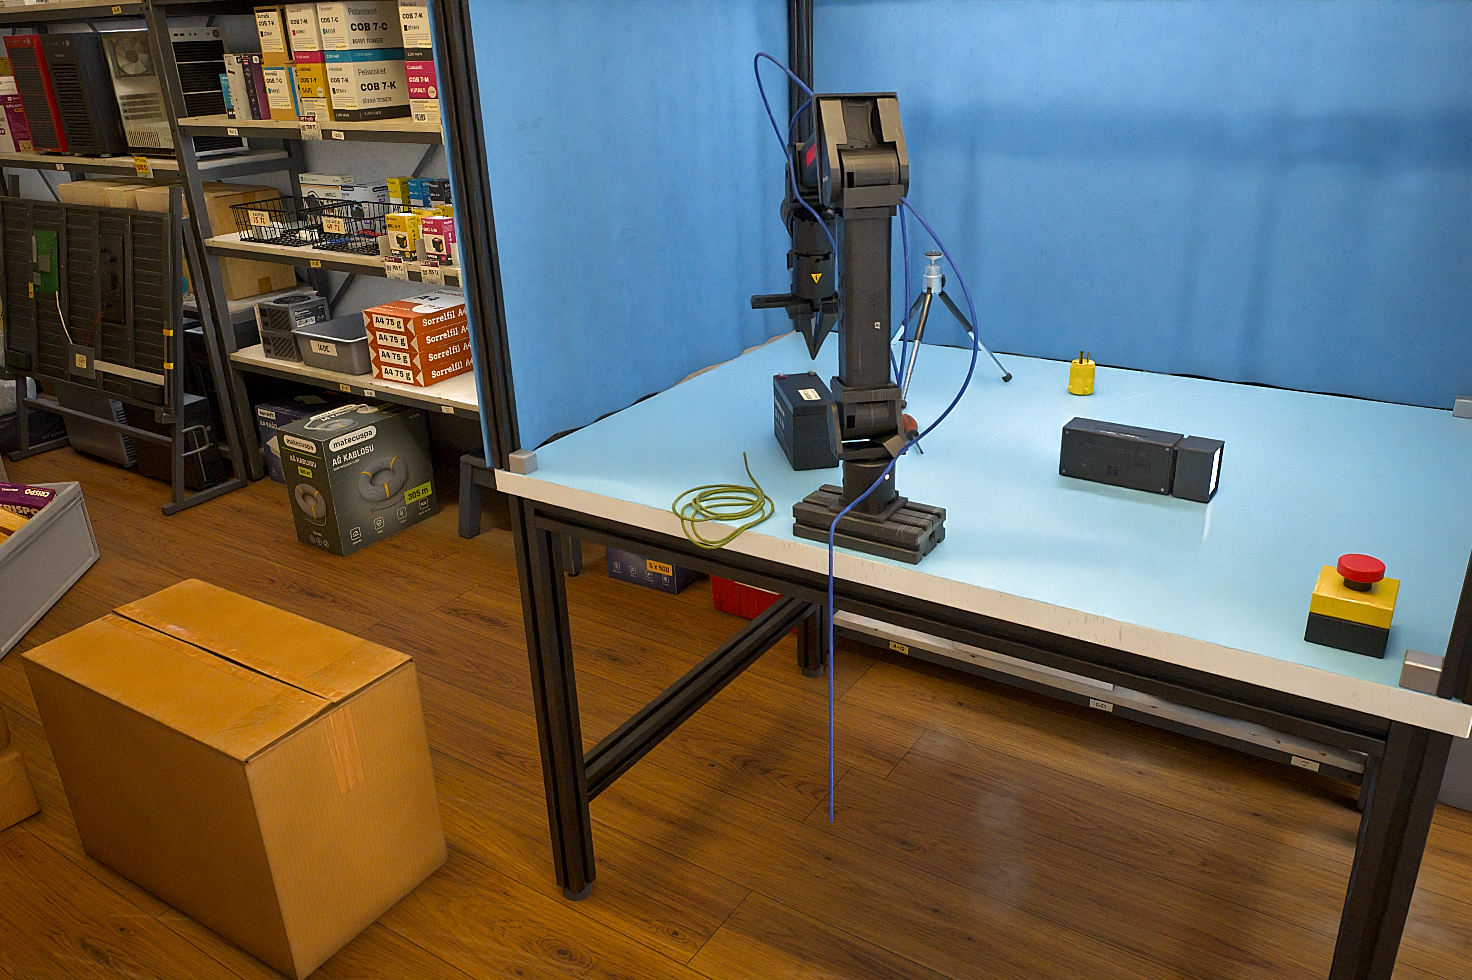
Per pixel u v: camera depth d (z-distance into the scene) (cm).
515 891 189.3
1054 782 211.2
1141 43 173.4
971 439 162.1
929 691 241.2
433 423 374.9
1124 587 118.9
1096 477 145.4
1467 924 175.4
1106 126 180.2
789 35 202.7
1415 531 129.1
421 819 188.8
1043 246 192.4
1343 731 104.9
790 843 198.0
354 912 179.4
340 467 306.9
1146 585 119.2
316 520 315.4
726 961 173.6
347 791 173.5
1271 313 177.2
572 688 173.1
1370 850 107.4
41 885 194.6
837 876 190.0
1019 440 161.1
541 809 209.0
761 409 178.0
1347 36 158.2
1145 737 223.3
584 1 156.5
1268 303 177.0
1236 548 126.6
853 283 120.6
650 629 270.2
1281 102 165.8
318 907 172.7
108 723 176.1
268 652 182.6
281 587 297.7
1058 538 130.6
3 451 402.0
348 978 173.0
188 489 365.7
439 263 287.5
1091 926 177.7
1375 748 103.7
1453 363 164.9
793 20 199.3
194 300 360.5
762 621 227.3
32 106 369.2
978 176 194.0
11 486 296.1
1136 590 118.2
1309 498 138.7
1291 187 169.4
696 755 222.9
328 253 309.1
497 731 232.9
